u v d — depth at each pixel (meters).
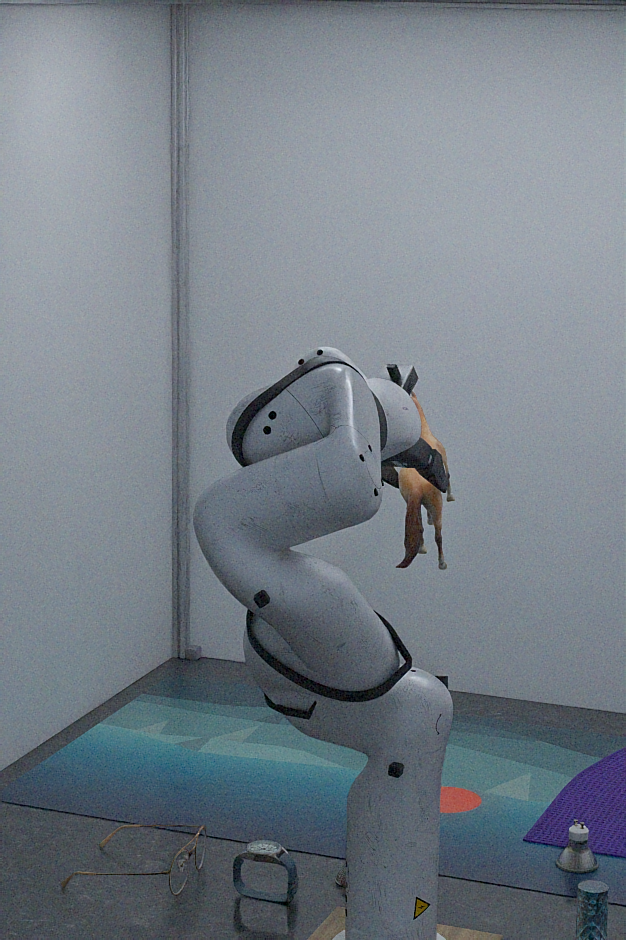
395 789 2.101
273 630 2.059
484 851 2.483
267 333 3.051
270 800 2.631
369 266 2.973
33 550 2.750
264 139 2.992
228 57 2.987
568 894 2.367
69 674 2.879
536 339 2.906
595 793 2.661
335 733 2.132
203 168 3.035
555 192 2.854
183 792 2.654
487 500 2.979
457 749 2.817
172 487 3.136
